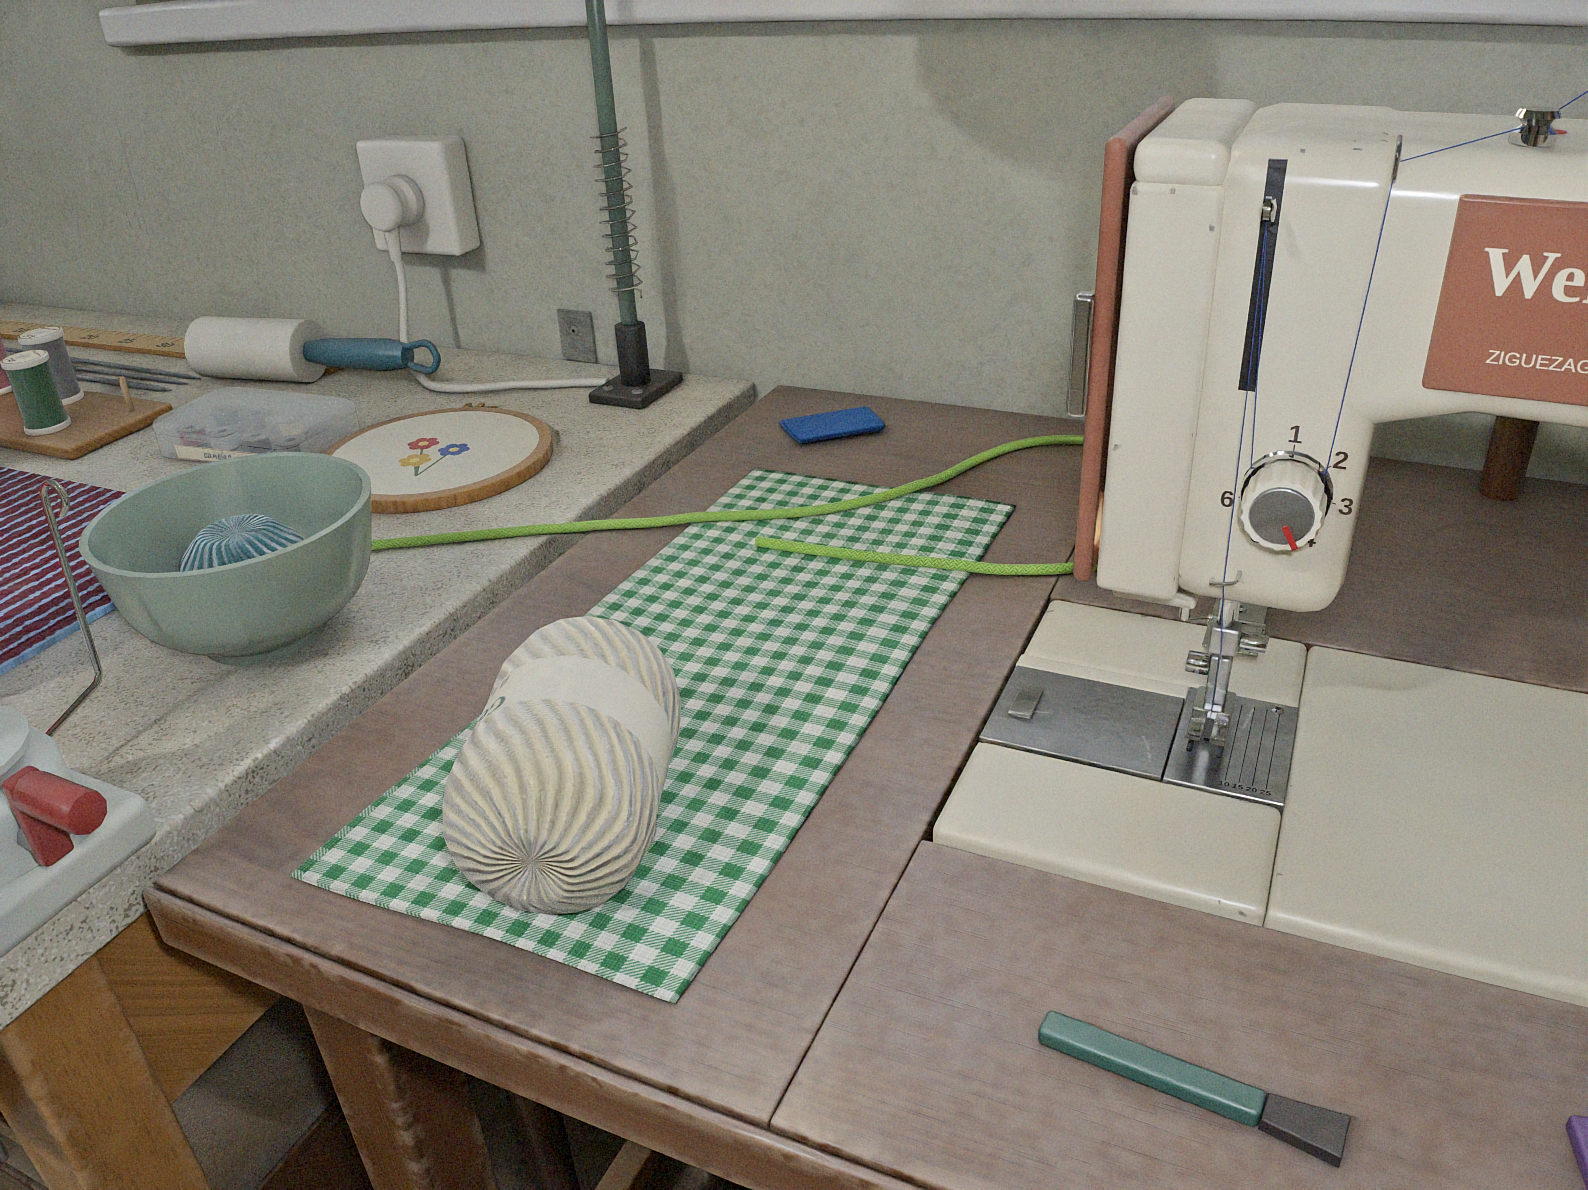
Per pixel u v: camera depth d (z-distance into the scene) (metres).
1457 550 0.599
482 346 0.961
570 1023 0.368
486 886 0.386
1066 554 0.615
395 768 0.486
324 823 0.457
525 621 0.583
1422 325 0.326
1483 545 0.602
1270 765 0.453
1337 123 0.346
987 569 0.597
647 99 0.798
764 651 0.546
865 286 0.796
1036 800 0.443
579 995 0.378
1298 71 0.628
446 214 0.877
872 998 0.371
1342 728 0.470
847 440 0.759
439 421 0.801
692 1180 1.142
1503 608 0.549
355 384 0.905
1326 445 0.352
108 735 0.515
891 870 0.421
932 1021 0.362
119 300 1.128
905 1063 0.350
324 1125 0.715
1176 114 0.372
